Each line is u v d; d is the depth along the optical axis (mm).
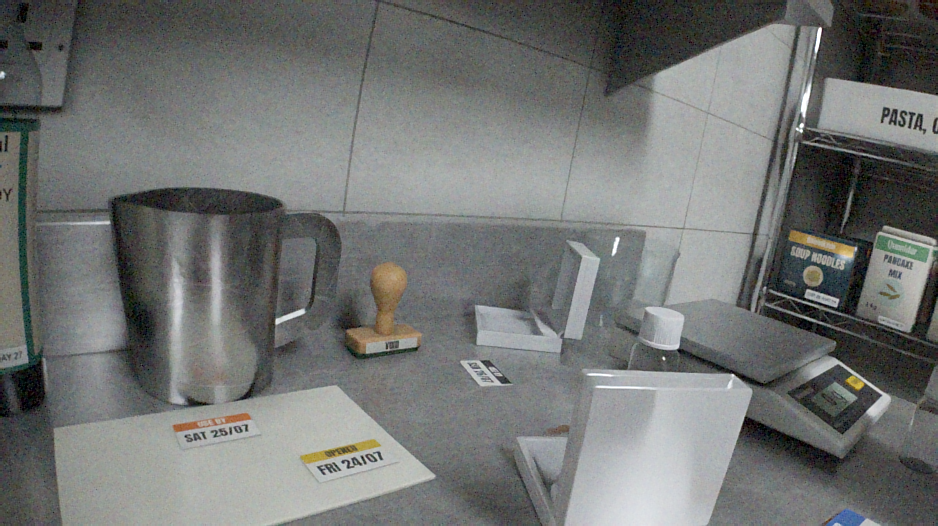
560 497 265
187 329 287
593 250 747
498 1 560
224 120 388
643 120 810
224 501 231
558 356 548
